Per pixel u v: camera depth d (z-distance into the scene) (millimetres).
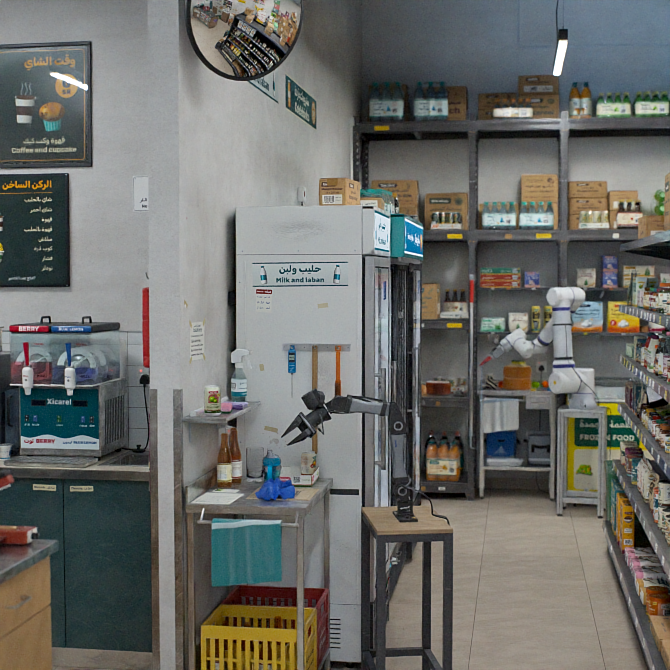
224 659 4498
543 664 5189
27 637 3495
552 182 9102
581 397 8404
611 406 8657
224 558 4394
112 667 5120
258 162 5744
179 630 4476
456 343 9549
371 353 5031
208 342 4833
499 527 8050
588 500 8348
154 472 4461
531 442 9094
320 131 7551
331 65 7979
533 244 9417
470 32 9413
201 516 4424
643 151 9250
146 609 5030
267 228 5073
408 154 9536
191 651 4489
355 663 5212
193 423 4615
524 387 9024
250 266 5093
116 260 5590
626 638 5557
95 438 5217
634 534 6952
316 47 7378
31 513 5091
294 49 6649
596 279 9353
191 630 4485
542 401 8941
